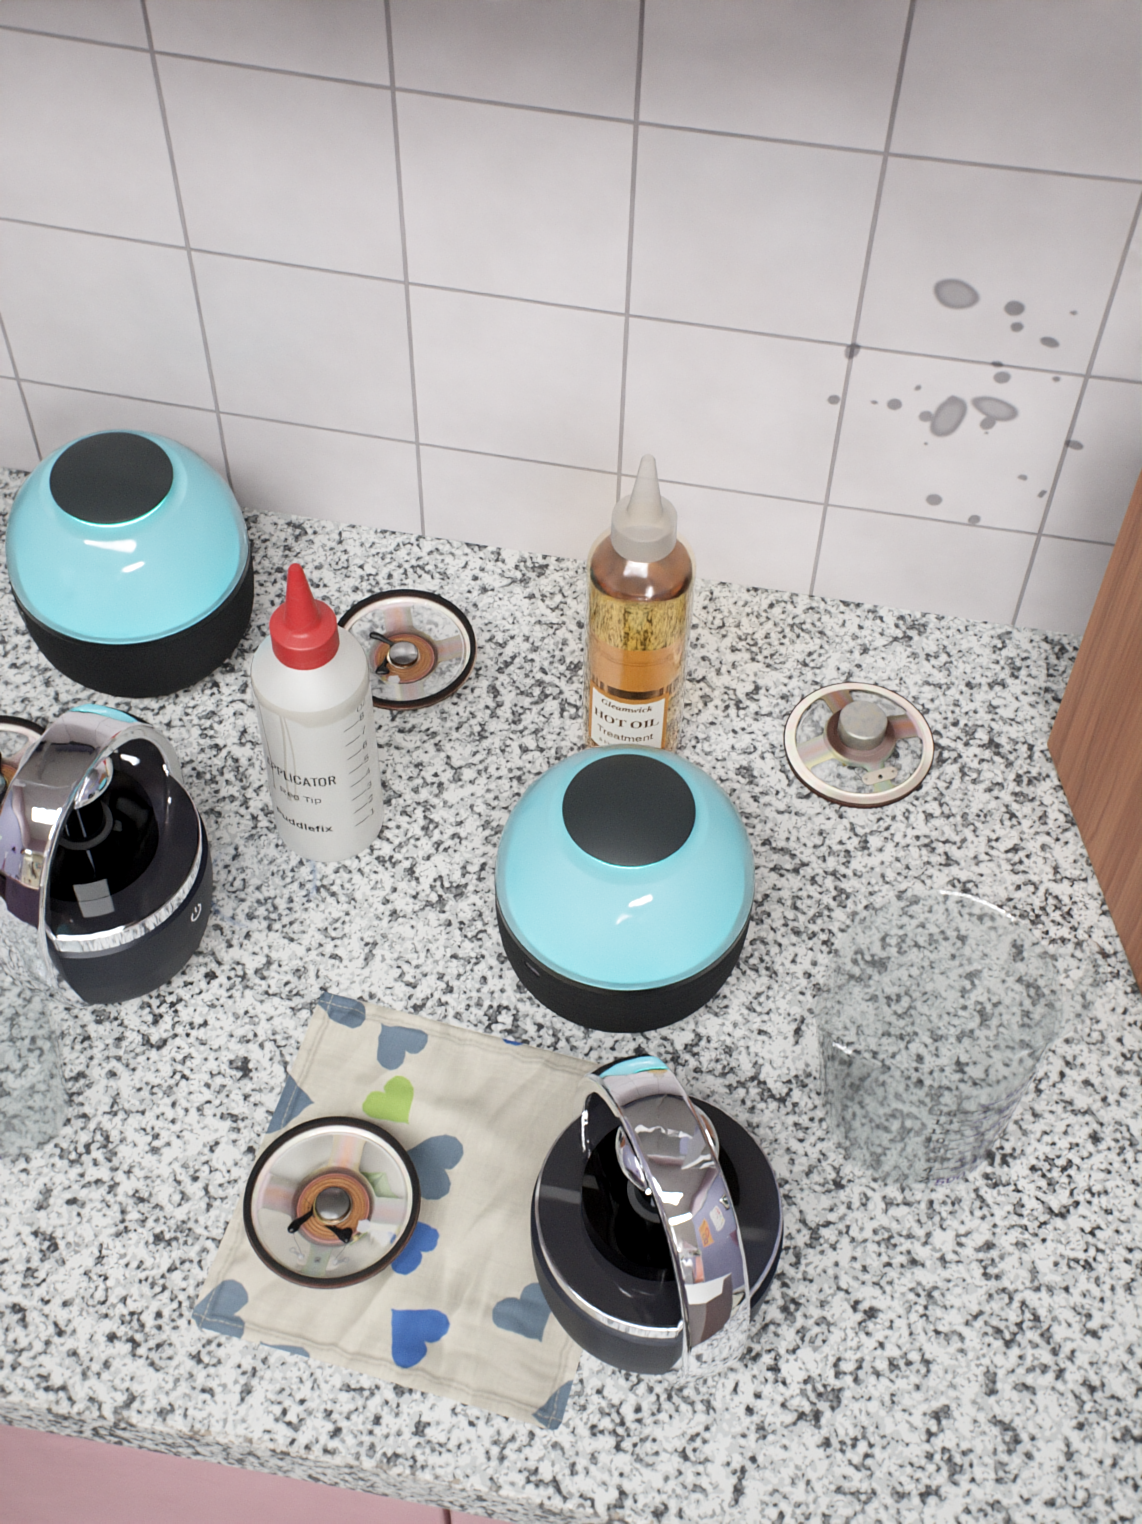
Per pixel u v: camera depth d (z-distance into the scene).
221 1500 1.037
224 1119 0.977
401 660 1.105
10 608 1.147
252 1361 0.913
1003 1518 0.879
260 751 1.095
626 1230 0.843
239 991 1.014
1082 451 1.035
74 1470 1.042
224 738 1.099
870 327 0.998
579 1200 0.864
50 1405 0.904
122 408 1.145
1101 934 1.035
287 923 1.036
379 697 1.115
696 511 1.120
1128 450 1.029
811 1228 0.948
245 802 1.076
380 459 1.136
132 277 1.067
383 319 1.054
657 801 0.928
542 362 1.056
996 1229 0.948
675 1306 0.841
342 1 0.915
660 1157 0.805
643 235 0.980
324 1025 1.003
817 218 0.954
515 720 1.107
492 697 1.115
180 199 1.020
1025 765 1.091
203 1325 0.921
